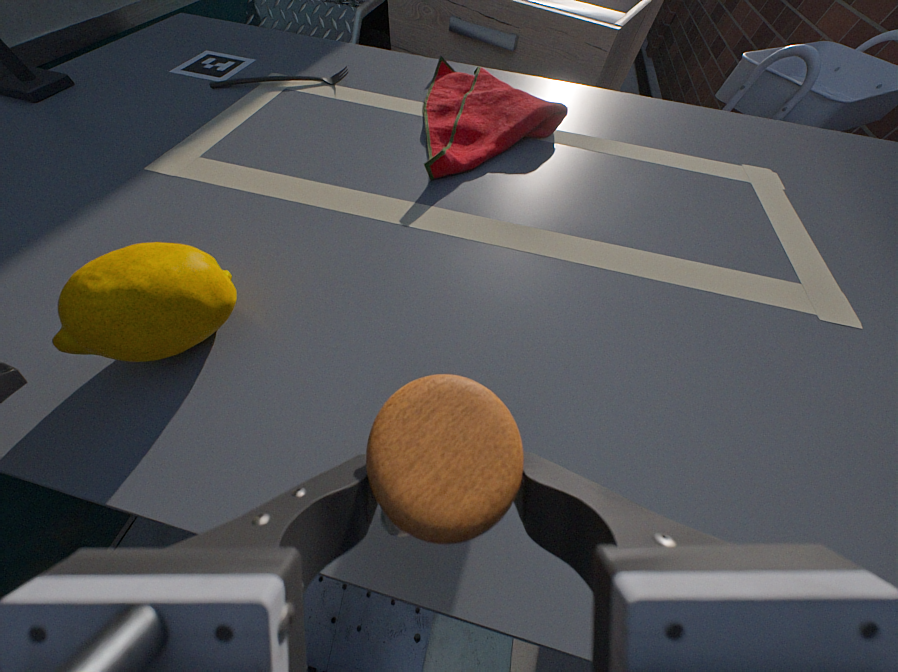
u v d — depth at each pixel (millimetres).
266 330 230
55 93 382
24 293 234
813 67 614
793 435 214
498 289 265
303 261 267
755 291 282
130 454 182
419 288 260
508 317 250
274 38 514
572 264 286
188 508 170
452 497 91
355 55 499
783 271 298
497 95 401
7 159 313
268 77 421
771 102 699
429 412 103
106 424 190
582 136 408
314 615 376
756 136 439
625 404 218
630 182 360
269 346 224
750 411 221
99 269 163
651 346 244
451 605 156
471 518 89
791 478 199
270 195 309
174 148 339
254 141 356
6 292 234
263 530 71
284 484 179
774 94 691
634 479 192
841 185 386
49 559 633
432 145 371
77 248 260
